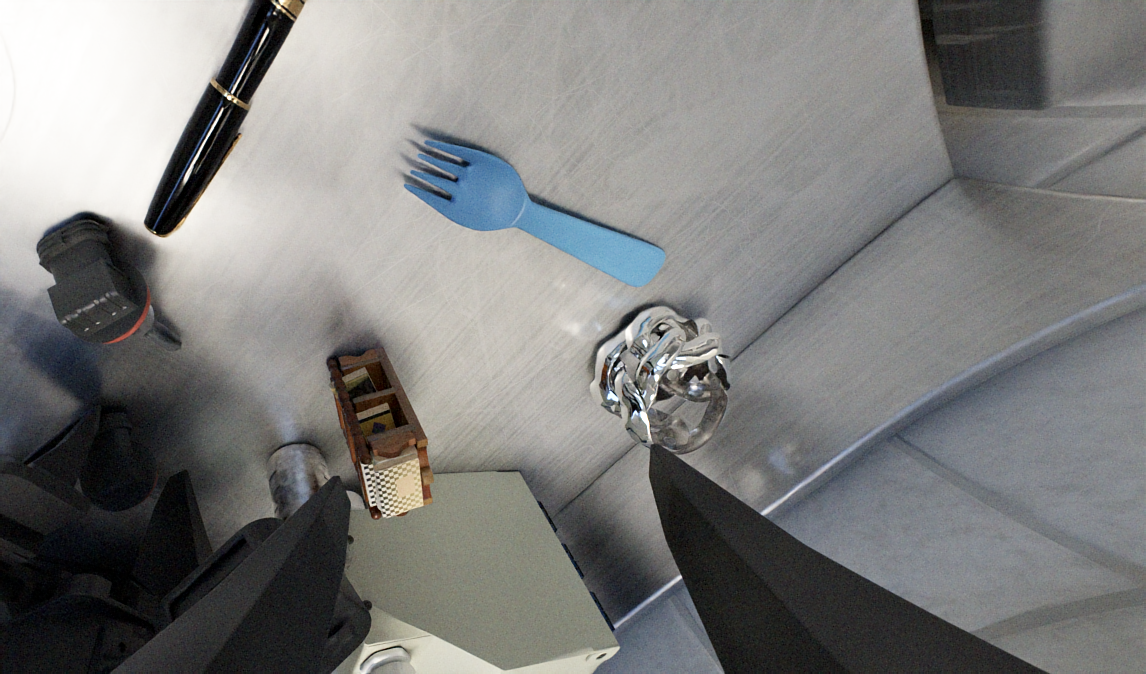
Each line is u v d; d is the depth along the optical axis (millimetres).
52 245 212
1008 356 311
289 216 242
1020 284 317
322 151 230
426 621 294
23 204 211
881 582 324
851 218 348
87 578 190
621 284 323
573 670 321
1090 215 316
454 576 319
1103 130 347
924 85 305
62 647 183
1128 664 282
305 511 125
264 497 340
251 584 104
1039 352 315
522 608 316
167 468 304
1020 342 308
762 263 348
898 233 356
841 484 349
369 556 314
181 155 204
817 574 84
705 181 298
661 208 299
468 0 214
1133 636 283
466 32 220
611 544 411
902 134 320
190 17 192
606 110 257
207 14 193
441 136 241
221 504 333
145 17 189
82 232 211
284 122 219
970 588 305
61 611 190
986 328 316
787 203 325
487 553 338
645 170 282
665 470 116
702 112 273
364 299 277
